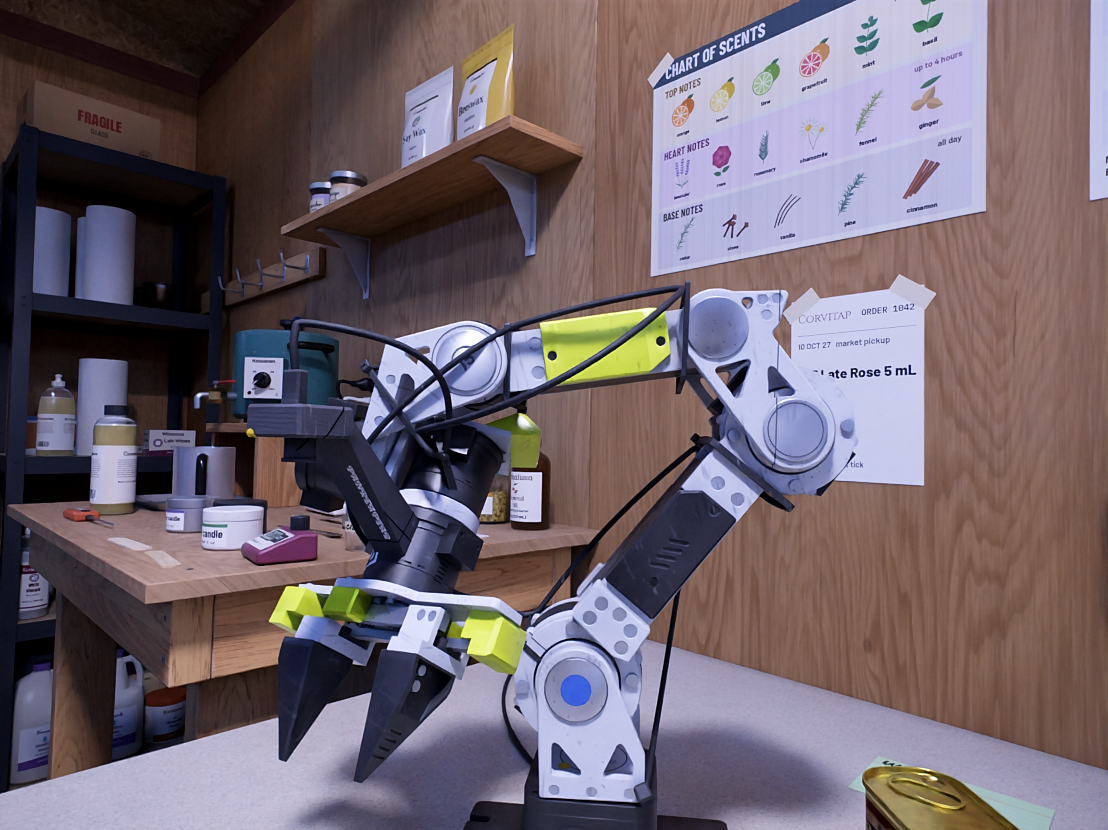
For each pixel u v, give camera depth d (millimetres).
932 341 726
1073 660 633
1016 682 663
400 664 353
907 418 740
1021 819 524
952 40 724
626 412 1019
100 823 498
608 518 1037
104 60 2311
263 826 495
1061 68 657
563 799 409
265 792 542
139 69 2381
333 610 398
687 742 642
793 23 852
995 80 695
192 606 681
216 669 696
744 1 904
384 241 1537
